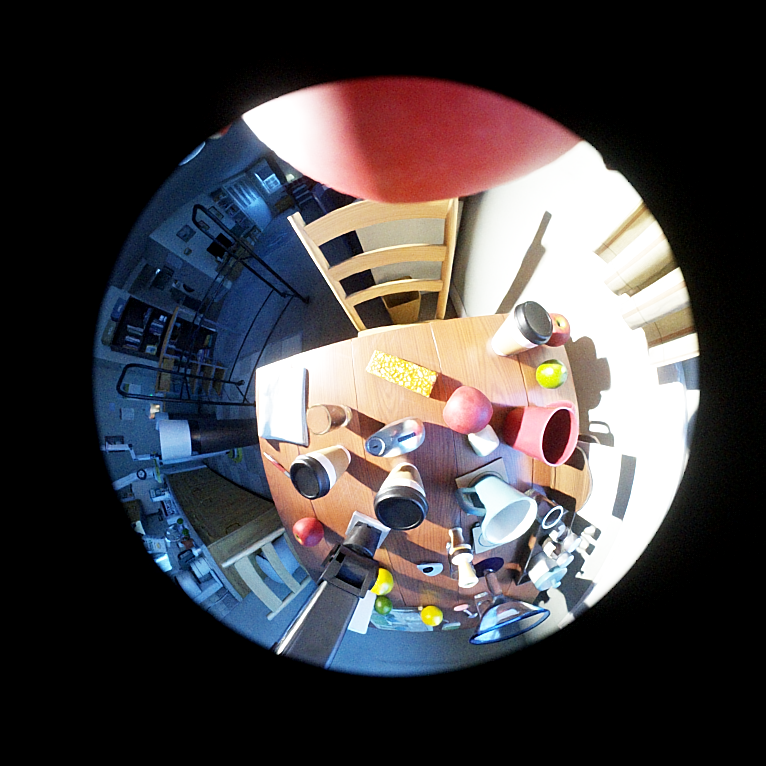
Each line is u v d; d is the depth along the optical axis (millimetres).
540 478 180
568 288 193
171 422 276
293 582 207
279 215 2654
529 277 310
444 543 186
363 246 620
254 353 1327
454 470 217
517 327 149
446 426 232
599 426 153
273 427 279
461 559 118
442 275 394
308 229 220
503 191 198
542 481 177
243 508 675
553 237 161
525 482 186
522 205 180
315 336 1192
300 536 168
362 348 279
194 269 1021
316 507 238
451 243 286
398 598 149
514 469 196
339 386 273
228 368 1403
